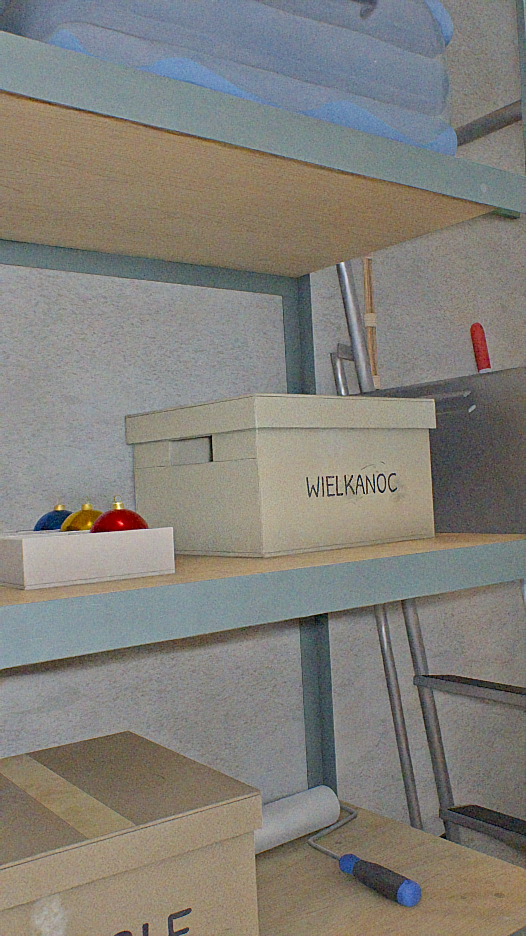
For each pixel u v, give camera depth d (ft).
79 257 4.124
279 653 4.829
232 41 2.963
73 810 2.928
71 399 4.153
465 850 4.039
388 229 4.058
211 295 4.667
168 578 2.676
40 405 4.058
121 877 2.753
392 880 3.589
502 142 6.249
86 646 2.301
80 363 4.190
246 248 4.257
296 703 4.884
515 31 6.404
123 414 4.316
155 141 2.894
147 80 2.496
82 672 4.122
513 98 6.351
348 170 2.957
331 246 4.301
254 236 4.059
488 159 6.143
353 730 5.130
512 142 6.319
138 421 3.817
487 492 4.243
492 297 6.098
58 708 4.042
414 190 3.525
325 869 3.917
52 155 2.967
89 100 2.382
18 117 2.657
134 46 2.717
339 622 5.104
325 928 3.400
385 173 3.064
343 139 2.950
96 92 2.396
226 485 3.400
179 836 2.847
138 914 2.779
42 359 4.075
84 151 2.947
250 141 2.710
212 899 2.931
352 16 3.258
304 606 2.752
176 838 2.840
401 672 5.390
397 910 3.512
